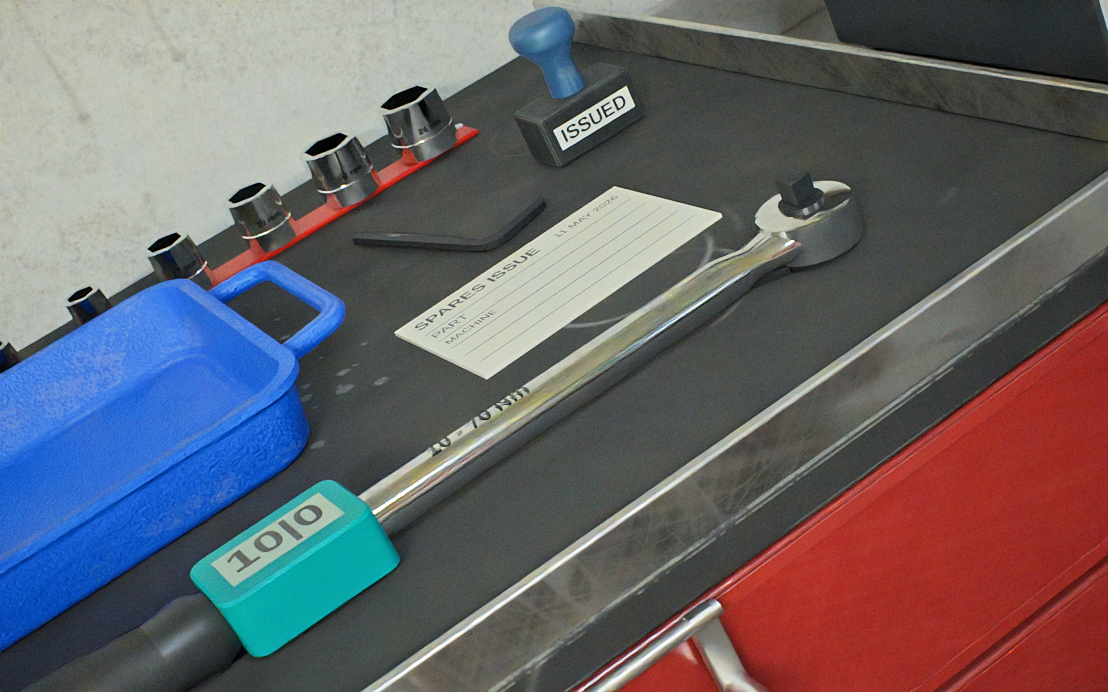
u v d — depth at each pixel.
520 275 0.742
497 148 0.892
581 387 0.607
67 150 0.911
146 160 0.934
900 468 0.563
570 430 0.617
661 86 0.875
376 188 0.899
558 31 0.807
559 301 0.705
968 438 0.575
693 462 0.522
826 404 0.538
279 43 0.951
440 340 0.718
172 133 0.936
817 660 0.571
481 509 0.595
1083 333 0.587
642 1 1.055
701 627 0.533
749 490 0.532
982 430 0.577
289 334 0.791
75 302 0.845
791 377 0.588
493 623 0.499
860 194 0.685
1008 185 0.644
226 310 0.739
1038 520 0.604
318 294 0.716
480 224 0.813
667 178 0.773
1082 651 0.636
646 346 0.617
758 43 0.813
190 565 0.642
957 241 0.623
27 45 0.886
